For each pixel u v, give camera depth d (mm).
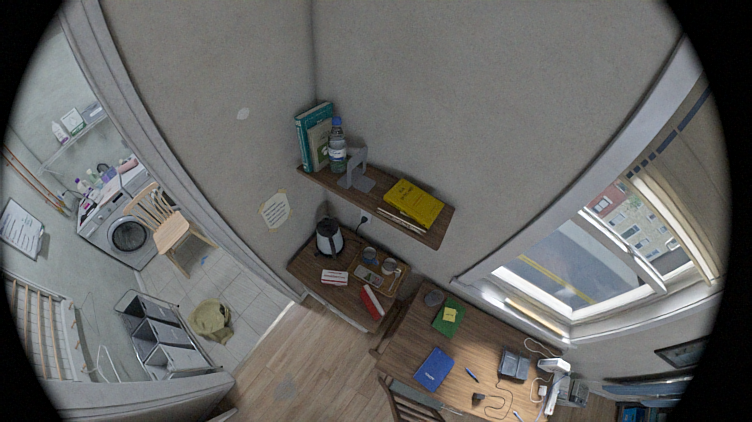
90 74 100
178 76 256
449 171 580
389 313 1658
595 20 120
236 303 1559
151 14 135
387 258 1058
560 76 237
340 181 693
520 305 850
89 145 896
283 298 1657
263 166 627
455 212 678
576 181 334
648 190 209
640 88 125
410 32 355
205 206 469
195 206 443
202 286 1590
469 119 435
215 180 480
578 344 668
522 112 341
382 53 431
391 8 328
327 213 1281
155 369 715
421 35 349
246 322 1473
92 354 350
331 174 714
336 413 1100
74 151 747
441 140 525
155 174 305
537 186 426
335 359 1383
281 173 726
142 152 259
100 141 1005
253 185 627
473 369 803
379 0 323
